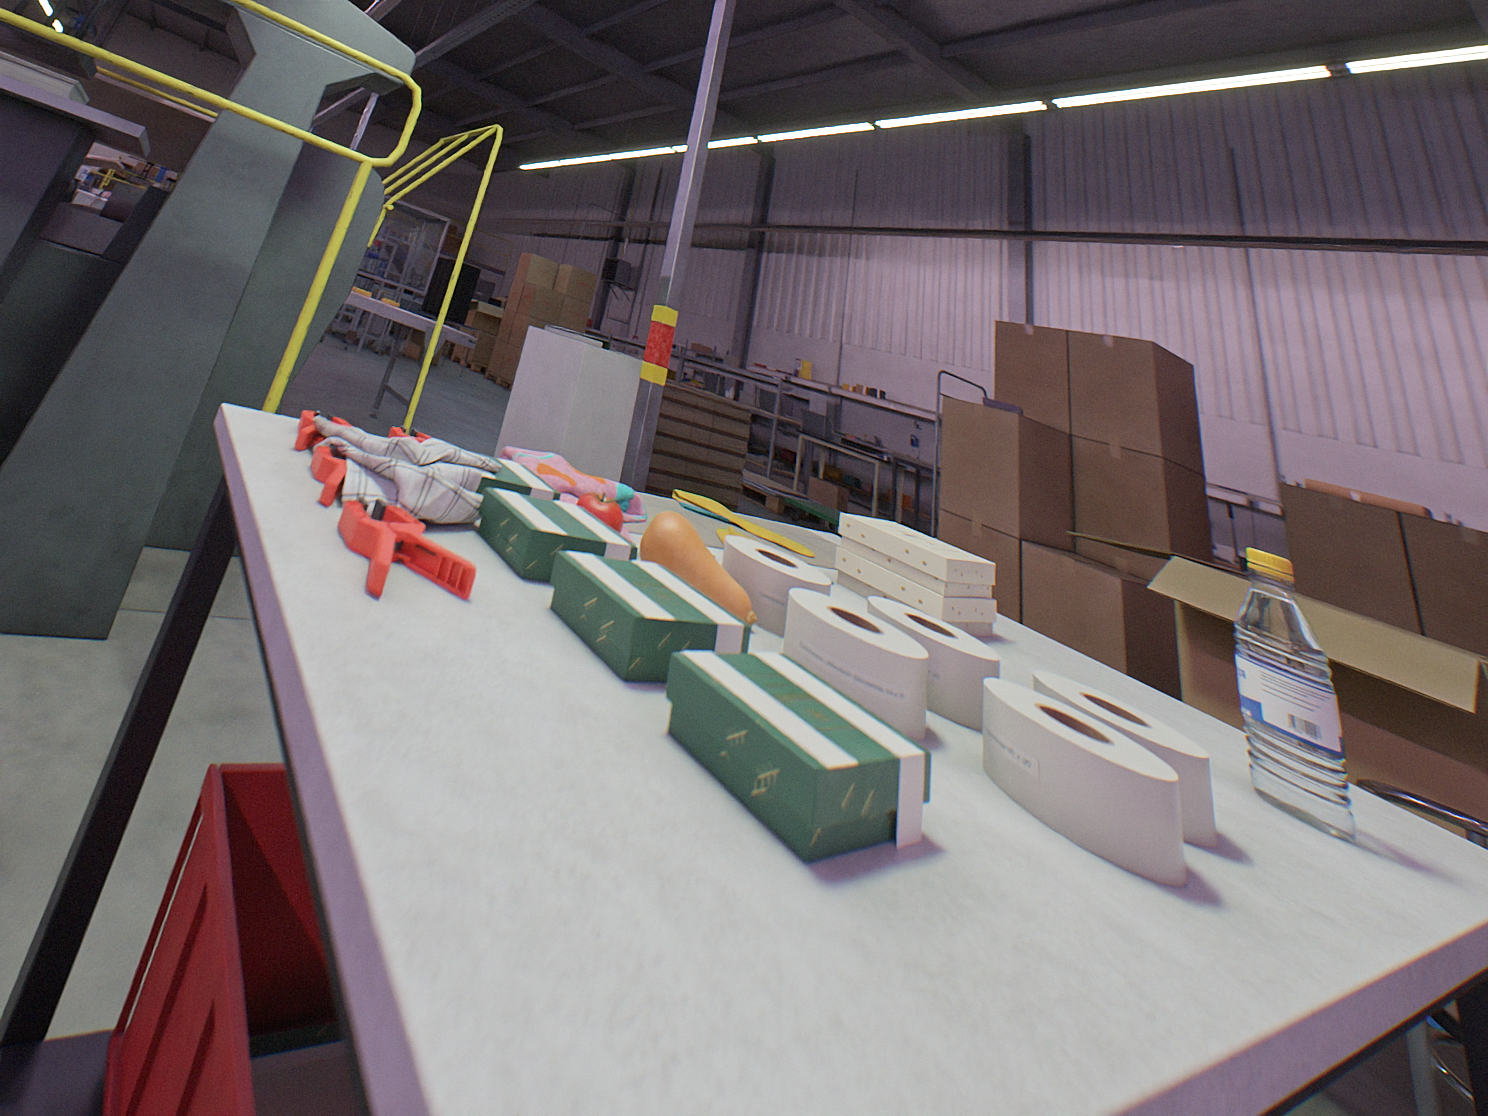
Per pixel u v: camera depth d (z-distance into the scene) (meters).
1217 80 4.421
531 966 0.220
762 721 0.355
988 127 10.852
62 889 0.610
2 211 1.517
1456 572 2.951
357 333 9.148
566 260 19.780
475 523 0.661
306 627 0.378
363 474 0.624
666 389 4.442
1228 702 1.603
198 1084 0.463
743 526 1.057
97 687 1.362
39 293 1.969
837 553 0.918
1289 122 7.828
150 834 1.081
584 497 0.744
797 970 0.253
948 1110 0.217
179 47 21.953
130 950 0.904
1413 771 1.378
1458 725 1.360
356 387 5.917
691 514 1.046
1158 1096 0.251
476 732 0.333
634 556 0.610
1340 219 7.163
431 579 0.494
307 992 0.655
